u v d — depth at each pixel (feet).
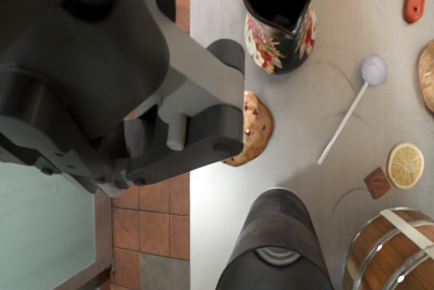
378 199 1.074
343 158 1.117
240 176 1.261
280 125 1.198
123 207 4.883
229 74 0.210
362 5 1.074
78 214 4.114
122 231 4.904
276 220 0.755
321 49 1.134
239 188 1.264
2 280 2.748
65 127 0.175
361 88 1.041
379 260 0.827
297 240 0.627
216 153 0.206
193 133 0.212
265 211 0.864
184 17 4.412
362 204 1.096
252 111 1.174
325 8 1.123
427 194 1.008
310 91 1.154
